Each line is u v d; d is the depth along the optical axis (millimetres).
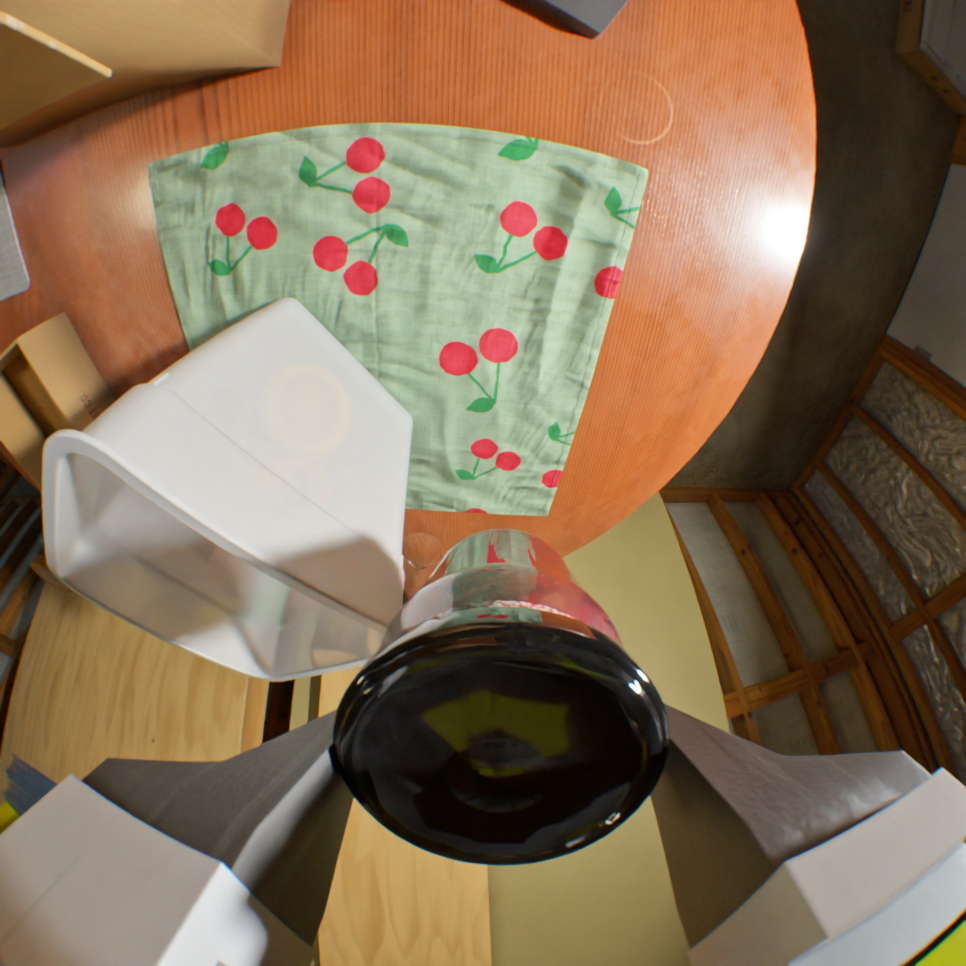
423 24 103
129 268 192
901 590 1000
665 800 51
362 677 56
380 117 154
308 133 153
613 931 439
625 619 961
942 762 506
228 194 173
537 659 52
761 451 1557
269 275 230
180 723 649
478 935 434
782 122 125
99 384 259
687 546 1561
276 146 155
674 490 1710
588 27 98
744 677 1086
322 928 409
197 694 703
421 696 55
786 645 1120
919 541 922
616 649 54
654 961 365
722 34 84
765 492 1746
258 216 192
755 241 209
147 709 647
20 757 415
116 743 567
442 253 235
